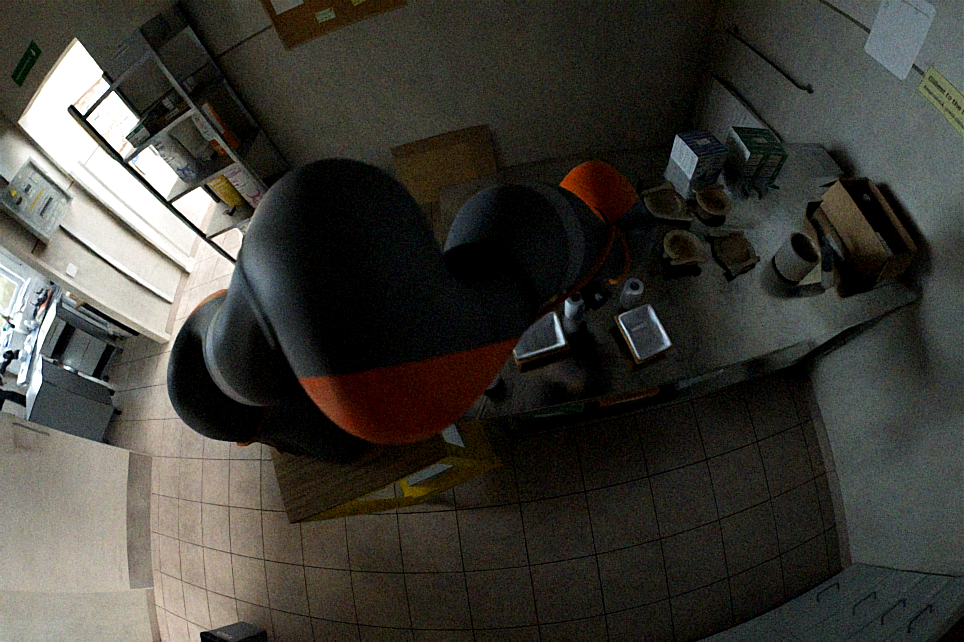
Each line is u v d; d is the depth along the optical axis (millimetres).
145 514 1510
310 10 1116
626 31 1426
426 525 1441
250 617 1247
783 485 1220
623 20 1368
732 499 1259
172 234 2370
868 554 787
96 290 1542
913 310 693
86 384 1787
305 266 180
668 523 1279
